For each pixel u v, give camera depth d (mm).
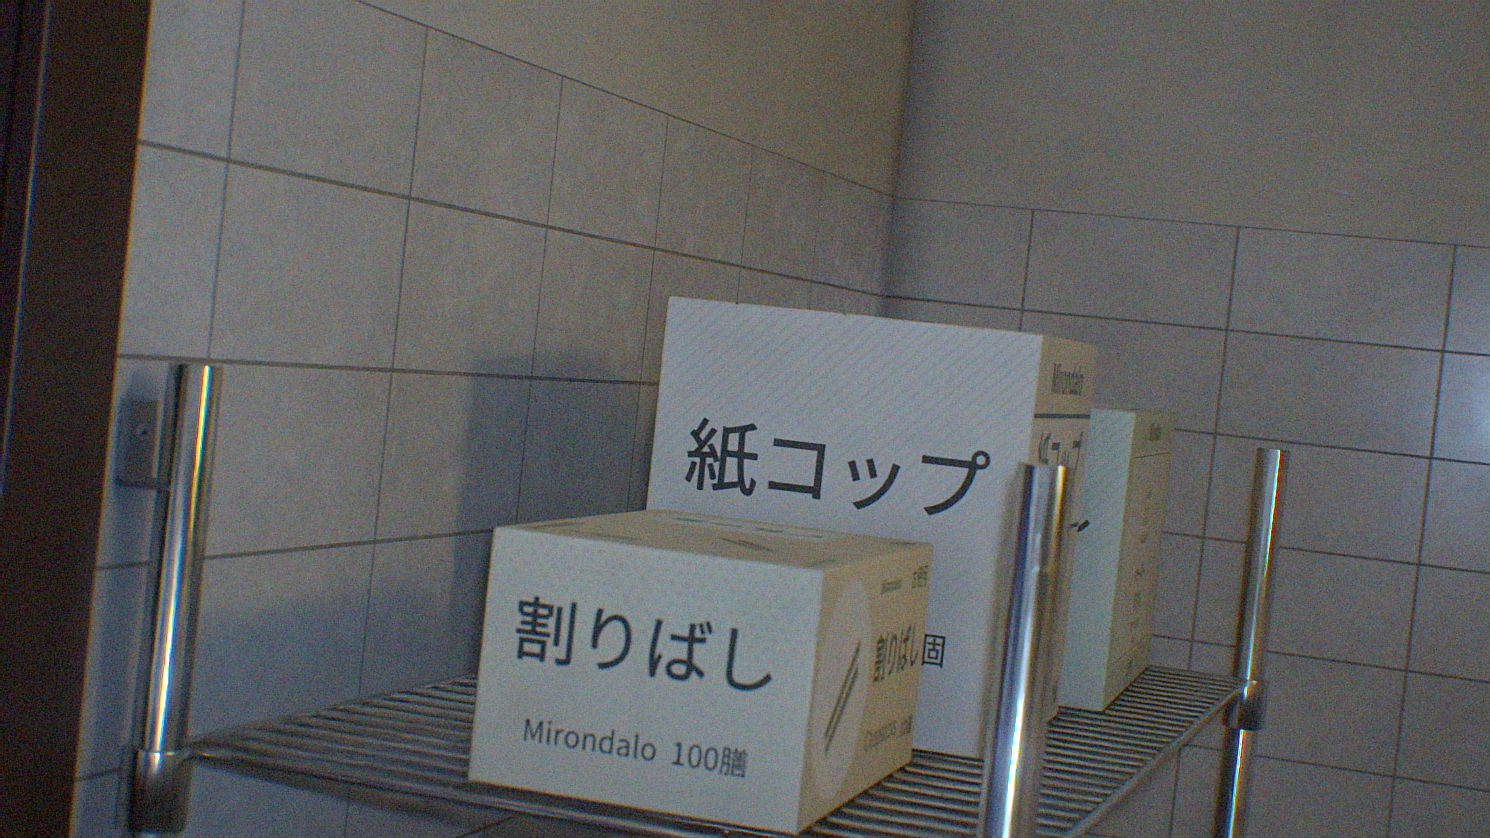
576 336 1621
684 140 1777
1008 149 2326
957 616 1320
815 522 1343
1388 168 2213
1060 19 2311
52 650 1053
